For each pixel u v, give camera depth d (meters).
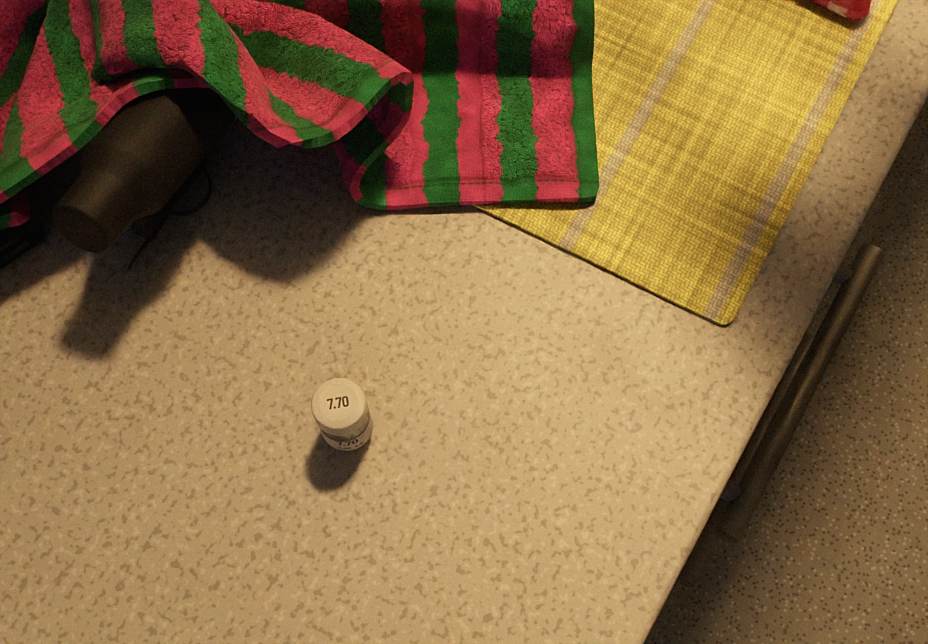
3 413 0.448
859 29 0.505
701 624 1.292
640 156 0.483
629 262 0.465
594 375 0.450
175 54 0.420
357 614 0.418
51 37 0.475
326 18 0.473
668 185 0.478
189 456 0.441
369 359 0.454
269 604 0.420
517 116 0.484
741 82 0.496
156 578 0.424
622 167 0.482
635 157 0.483
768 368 0.450
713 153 0.483
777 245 0.469
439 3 0.467
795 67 0.498
